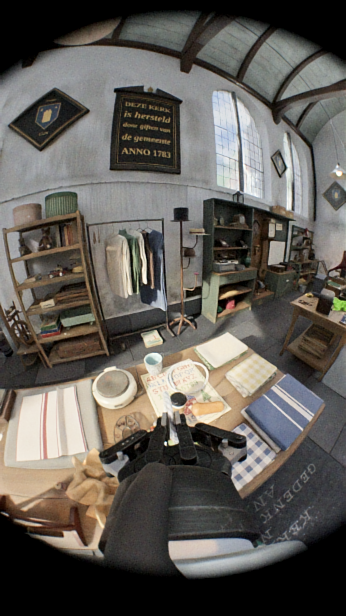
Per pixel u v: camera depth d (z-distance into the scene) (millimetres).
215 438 103
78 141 1080
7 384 1016
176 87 1124
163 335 2235
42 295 1538
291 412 416
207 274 2418
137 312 2269
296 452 635
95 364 1642
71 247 1234
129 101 1037
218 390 627
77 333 1521
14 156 737
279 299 3280
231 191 2272
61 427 372
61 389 544
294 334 2063
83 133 1054
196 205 2103
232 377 654
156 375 706
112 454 81
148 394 612
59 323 1523
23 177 935
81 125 985
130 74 770
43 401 457
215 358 785
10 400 373
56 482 167
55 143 951
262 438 386
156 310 2407
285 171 2627
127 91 916
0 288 1193
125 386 567
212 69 981
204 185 2035
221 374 714
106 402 499
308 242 3945
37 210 1023
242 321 2520
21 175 908
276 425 385
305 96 974
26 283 1163
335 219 3324
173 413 165
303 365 1480
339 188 2779
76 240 1349
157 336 2149
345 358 1372
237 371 674
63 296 1367
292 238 3491
